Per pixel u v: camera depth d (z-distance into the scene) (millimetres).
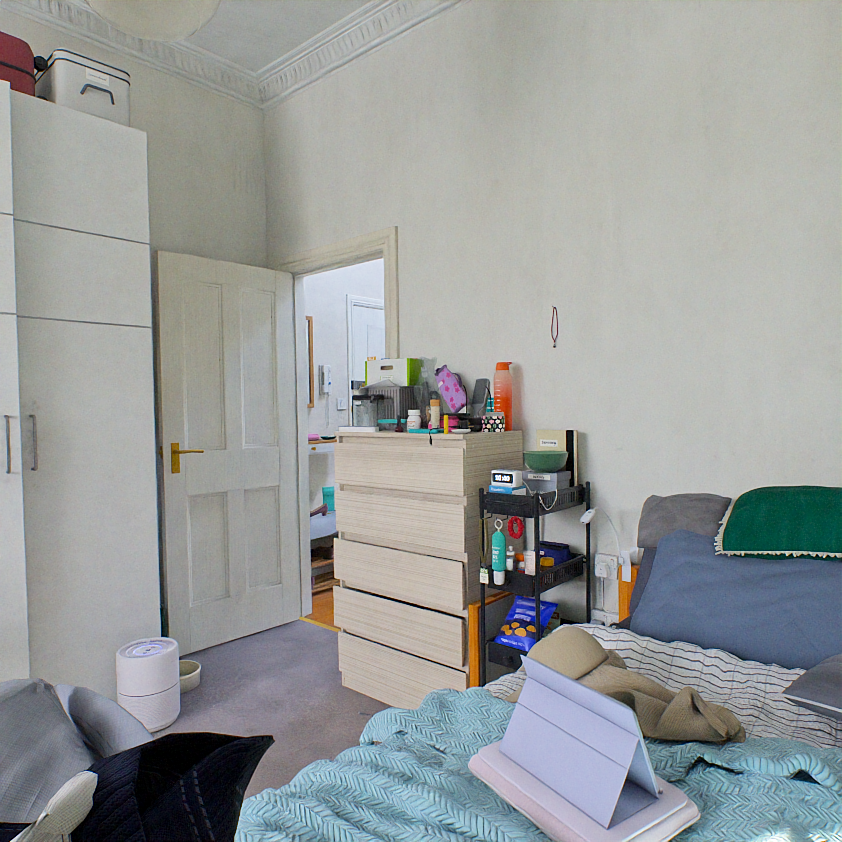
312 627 3474
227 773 175
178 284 3038
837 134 1824
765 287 1965
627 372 2269
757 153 1965
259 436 3396
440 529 2322
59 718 243
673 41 2120
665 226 2161
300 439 3623
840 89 1815
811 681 1280
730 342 2038
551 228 2450
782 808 1008
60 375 2300
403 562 2433
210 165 3398
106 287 2421
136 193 2505
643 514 2100
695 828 996
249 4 2830
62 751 225
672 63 2125
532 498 2074
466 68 2690
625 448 2284
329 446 4297
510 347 2594
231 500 3262
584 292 2368
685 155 2109
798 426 1918
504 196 2587
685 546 1894
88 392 2375
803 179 1886
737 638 1635
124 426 2479
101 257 2405
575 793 994
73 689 265
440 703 1347
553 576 2186
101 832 143
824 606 1543
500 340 2625
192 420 3113
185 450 3010
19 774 210
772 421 1965
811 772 1063
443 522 2311
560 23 2393
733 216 2018
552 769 1044
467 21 2678
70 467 2329
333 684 2753
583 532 2406
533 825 996
